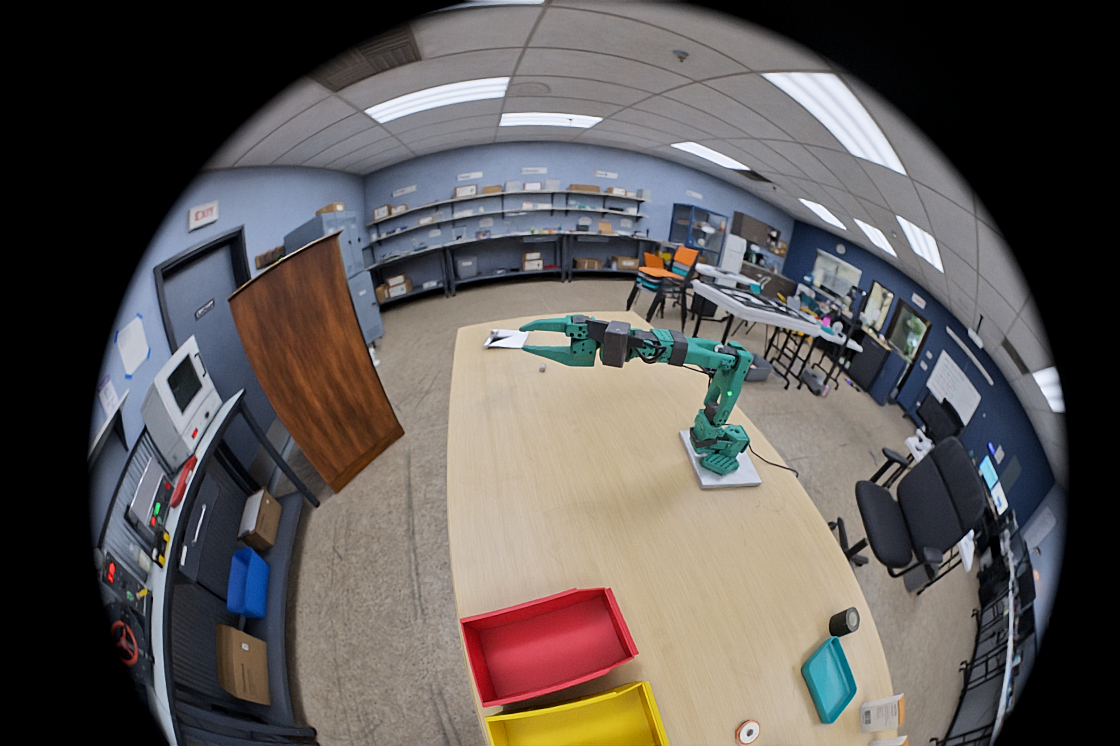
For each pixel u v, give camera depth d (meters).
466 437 0.581
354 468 1.394
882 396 2.608
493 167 2.370
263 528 0.836
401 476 1.444
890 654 0.740
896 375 2.293
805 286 4.212
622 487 0.518
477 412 0.633
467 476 0.517
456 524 0.454
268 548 0.880
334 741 0.519
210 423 0.459
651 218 3.705
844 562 0.419
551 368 0.760
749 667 0.319
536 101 0.813
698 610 0.382
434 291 3.883
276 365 0.696
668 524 0.474
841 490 1.539
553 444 0.577
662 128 1.316
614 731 0.271
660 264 2.633
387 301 3.235
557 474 0.530
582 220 3.582
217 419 0.468
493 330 0.859
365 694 0.732
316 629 0.848
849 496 1.507
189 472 0.267
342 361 1.036
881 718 0.144
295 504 1.072
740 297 1.627
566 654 0.338
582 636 0.354
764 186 2.278
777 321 1.564
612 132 1.703
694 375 0.791
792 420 1.993
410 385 2.010
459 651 0.935
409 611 1.007
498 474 0.524
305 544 1.107
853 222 1.444
